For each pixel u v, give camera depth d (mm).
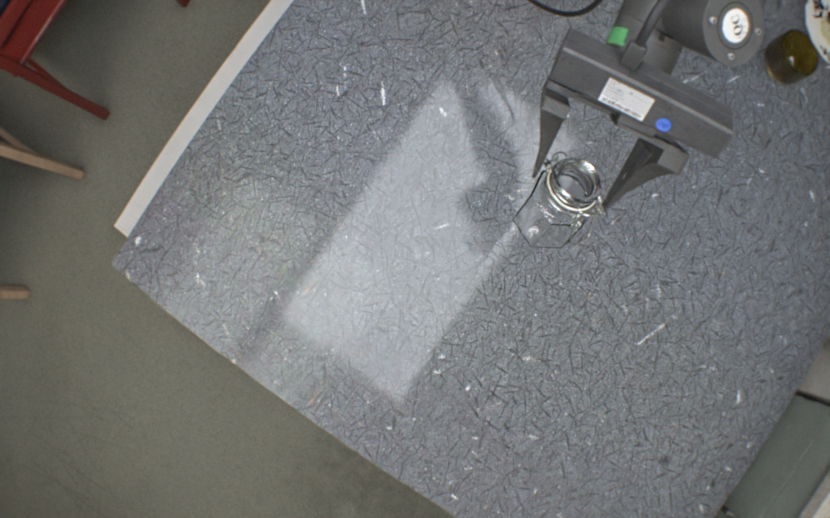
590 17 968
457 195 958
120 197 1725
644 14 458
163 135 1730
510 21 967
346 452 1701
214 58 1738
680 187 959
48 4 1289
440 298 953
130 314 1714
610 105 414
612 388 949
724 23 392
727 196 958
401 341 951
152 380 1708
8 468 1696
